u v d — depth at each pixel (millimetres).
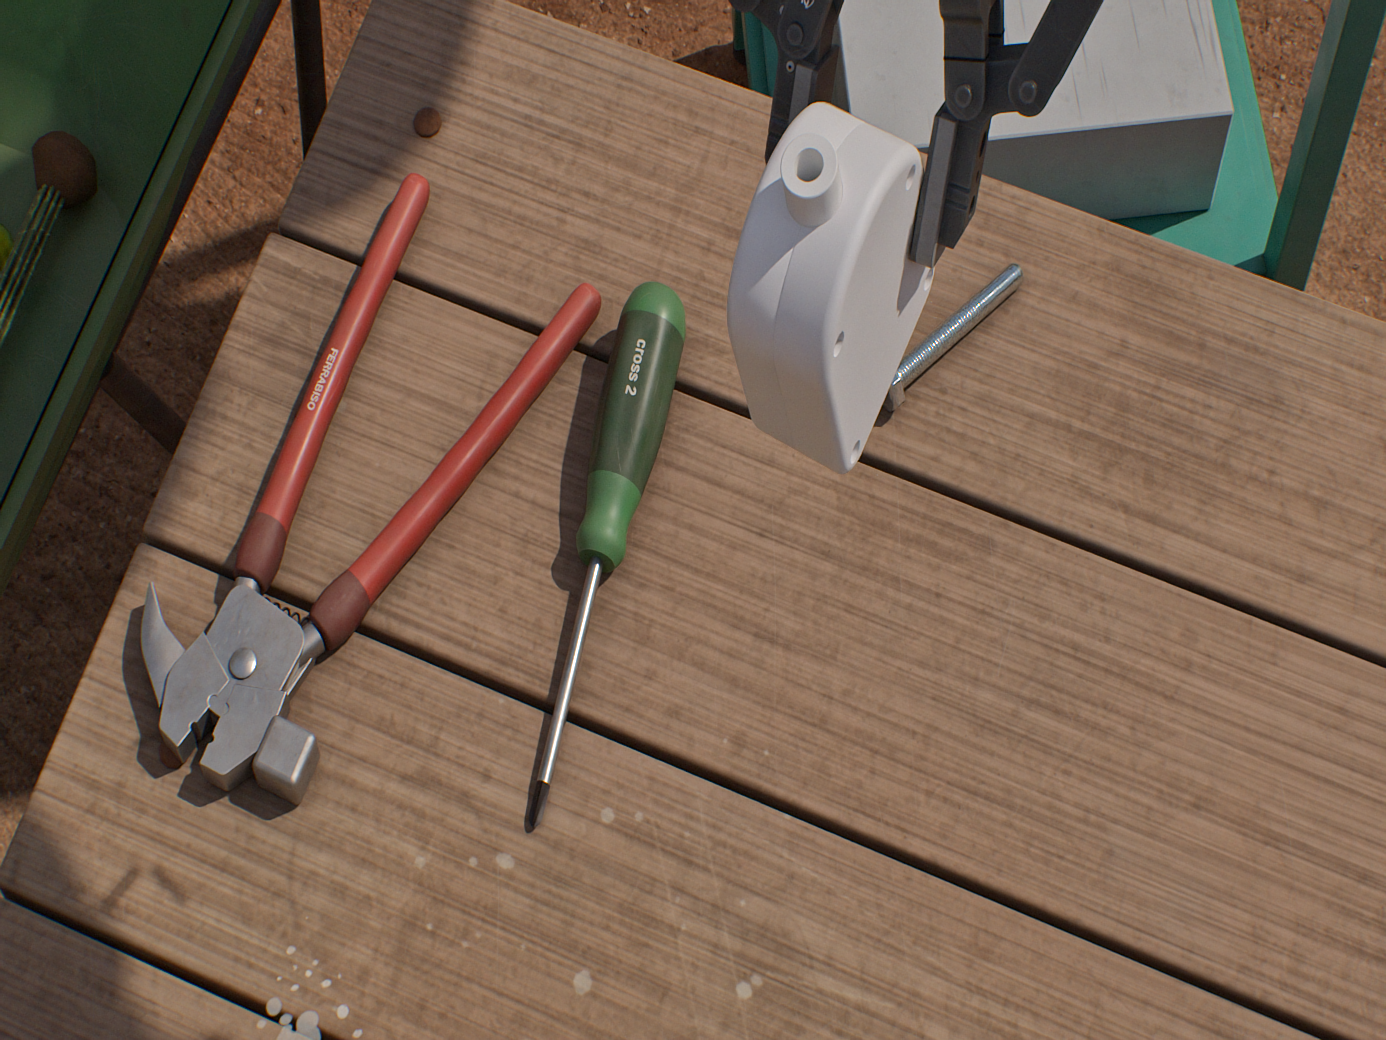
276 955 970
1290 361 1083
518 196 1122
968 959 968
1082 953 968
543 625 1030
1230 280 1101
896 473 1066
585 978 965
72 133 1710
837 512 1052
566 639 1027
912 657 1023
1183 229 1913
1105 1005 959
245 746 990
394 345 1089
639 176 1127
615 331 1091
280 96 2162
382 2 1170
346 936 973
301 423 1052
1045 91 659
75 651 1935
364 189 1124
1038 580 1038
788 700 1015
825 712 1013
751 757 1004
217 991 973
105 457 2008
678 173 1127
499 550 1045
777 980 964
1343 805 994
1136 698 1015
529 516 1052
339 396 1067
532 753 1006
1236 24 2018
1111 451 1064
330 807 996
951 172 682
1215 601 1041
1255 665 1021
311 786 1000
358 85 1149
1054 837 989
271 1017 970
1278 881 981
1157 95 1840
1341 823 991
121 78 1693
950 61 666
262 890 981
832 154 644
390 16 1166
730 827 992
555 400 1076
